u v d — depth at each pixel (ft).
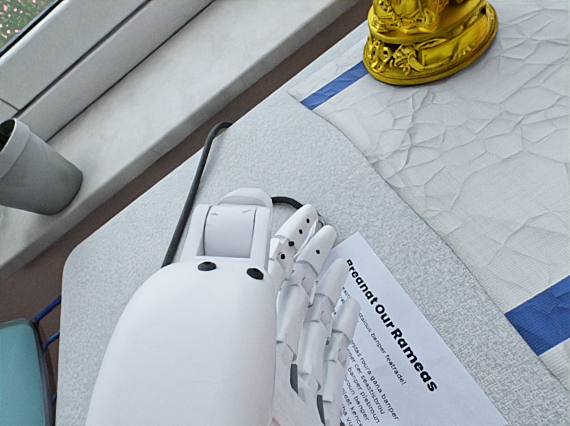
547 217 0.546
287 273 0.422
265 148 0.964
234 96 1.155
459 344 0.521
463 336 0.524
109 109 1.486
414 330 0.559
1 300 1.476
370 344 0.580
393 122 0.789
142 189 1.371
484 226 0.584
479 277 0.550
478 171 0.637
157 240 0.991
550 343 0.470
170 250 0.912
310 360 0.397
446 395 0.497
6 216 1.444
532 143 0.616
